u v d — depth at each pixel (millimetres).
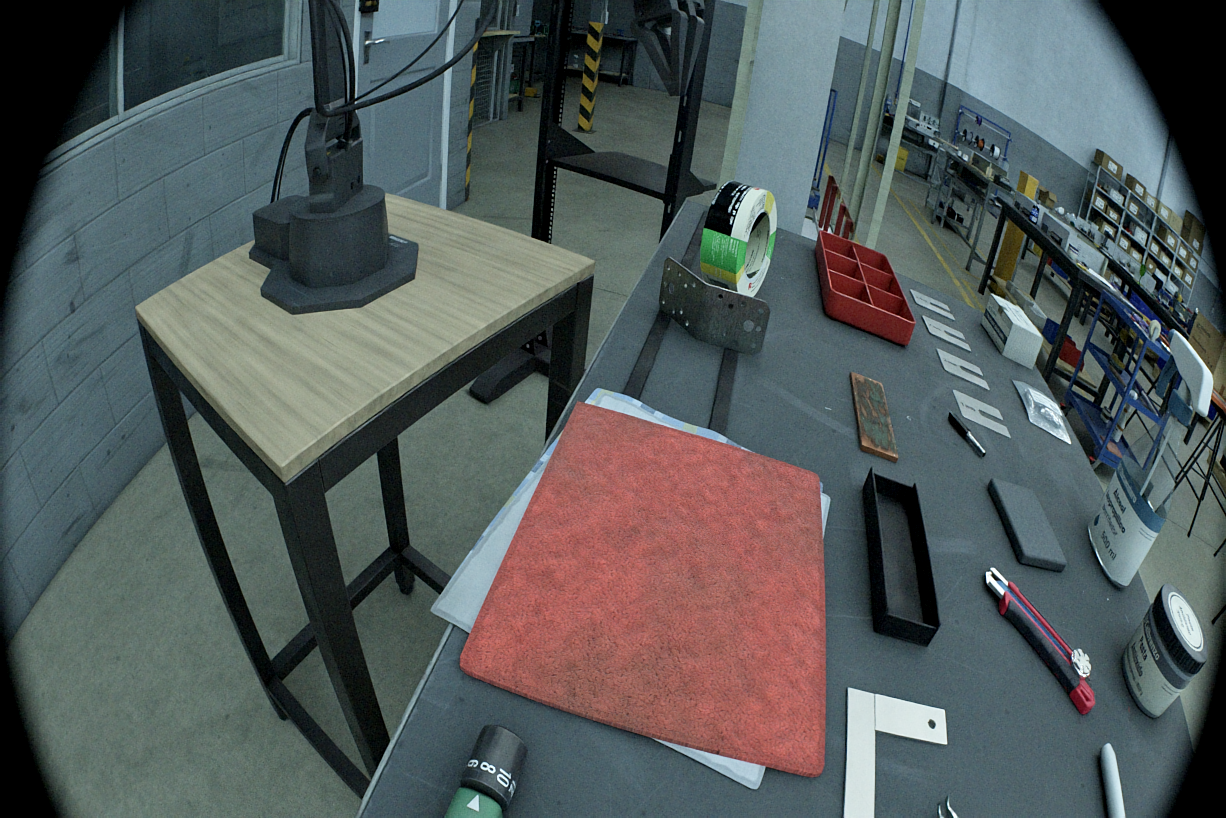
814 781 282
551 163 1762
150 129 1140
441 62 2741
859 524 438
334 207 562
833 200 3029
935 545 432
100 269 1121
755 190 628
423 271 661
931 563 382
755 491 438
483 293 633
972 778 281
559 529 384
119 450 1372
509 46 5336
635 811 263
